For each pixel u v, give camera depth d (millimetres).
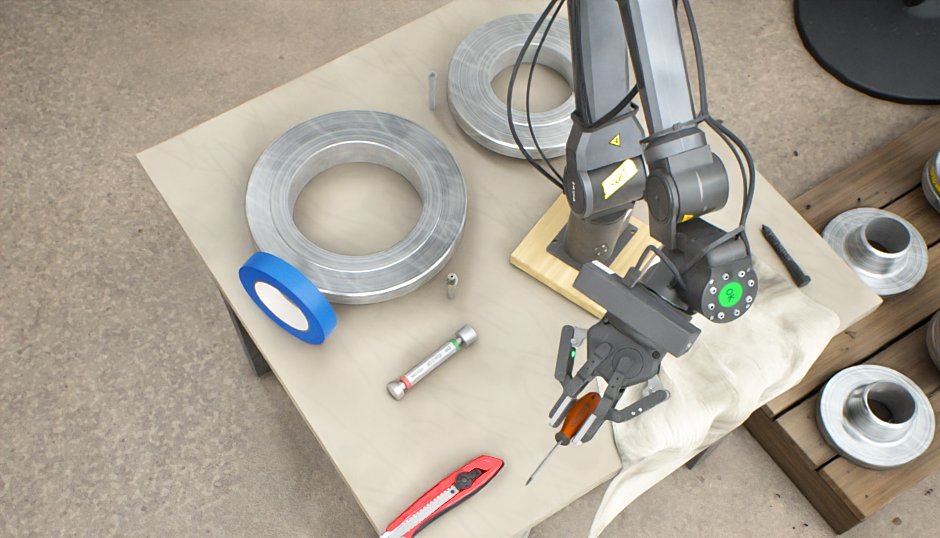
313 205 1150
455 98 1176
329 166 1169
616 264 1100
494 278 1111
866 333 1619
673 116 809
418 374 1042
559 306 1096
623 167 968
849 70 1962
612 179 967
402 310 1093
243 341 1574
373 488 1005
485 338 1079
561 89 1224
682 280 828
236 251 1123
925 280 1661
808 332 1073
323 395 1049
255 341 1081
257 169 1124
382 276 1067
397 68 1236
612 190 971
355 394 1049
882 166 1757
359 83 1225
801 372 1085
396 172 1170
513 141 1151
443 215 1100
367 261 1073
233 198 1153
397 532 976
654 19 790
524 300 1099
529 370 1063
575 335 931
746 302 826
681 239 833
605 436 1031
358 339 1077
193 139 1187
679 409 1022
